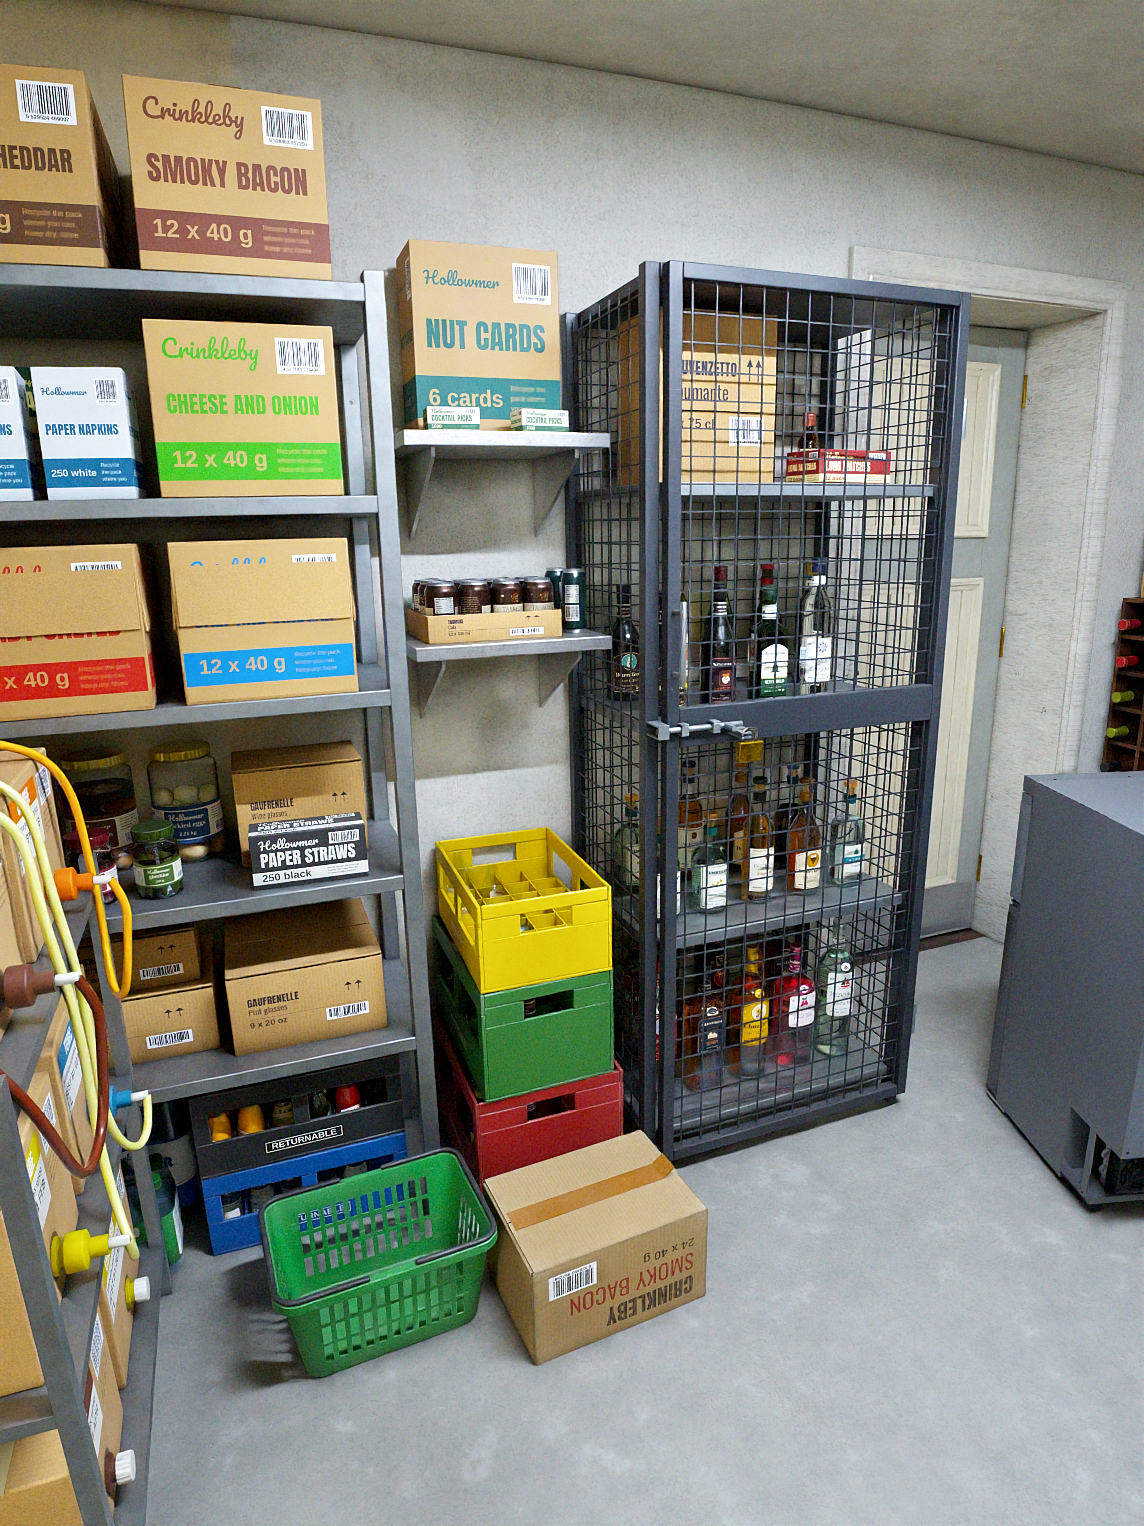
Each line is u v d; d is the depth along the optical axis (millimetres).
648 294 1576
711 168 2000
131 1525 1185
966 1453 1382
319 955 1778
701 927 1984
